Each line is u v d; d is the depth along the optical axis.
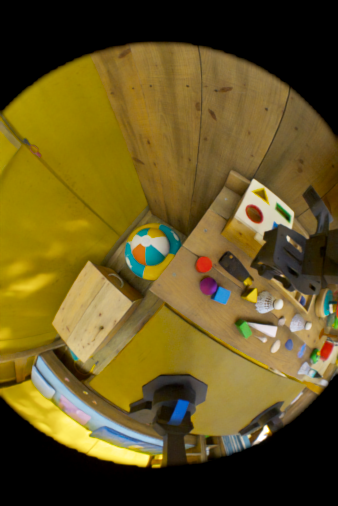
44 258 0.539
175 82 0.123
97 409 0.463
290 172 0.173
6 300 0.349
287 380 0.169
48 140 0.230
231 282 0.316
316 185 0.123
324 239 0.061
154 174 0.627
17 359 0.338
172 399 0.198
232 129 0.198
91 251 0.882
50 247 0.547
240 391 0.221
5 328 0.332
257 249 0.270
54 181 0.378
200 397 0.236
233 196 0.372
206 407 0.221
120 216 0.934
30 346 0.608
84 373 0.914
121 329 1.012
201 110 0.193
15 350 0.413
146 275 0.982
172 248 0.996
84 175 0.489
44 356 0.631
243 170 0.294
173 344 0.308
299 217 0.244
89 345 0.649
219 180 0.401
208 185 0.463
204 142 0.294
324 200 0.122
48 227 0.480
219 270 0.328
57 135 0.244
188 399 0.198
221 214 0.362
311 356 0.150
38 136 0.182
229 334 0.283
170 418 0.141
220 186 0.424
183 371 0.281
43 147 0.234
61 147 0.298
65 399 0.436
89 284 0.741
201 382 0.256
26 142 0.145
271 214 0.229
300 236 0.094
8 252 0.316
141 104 0.241
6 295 0.347
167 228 1.045
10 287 0.370
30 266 0.469
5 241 0.284
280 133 0.110
